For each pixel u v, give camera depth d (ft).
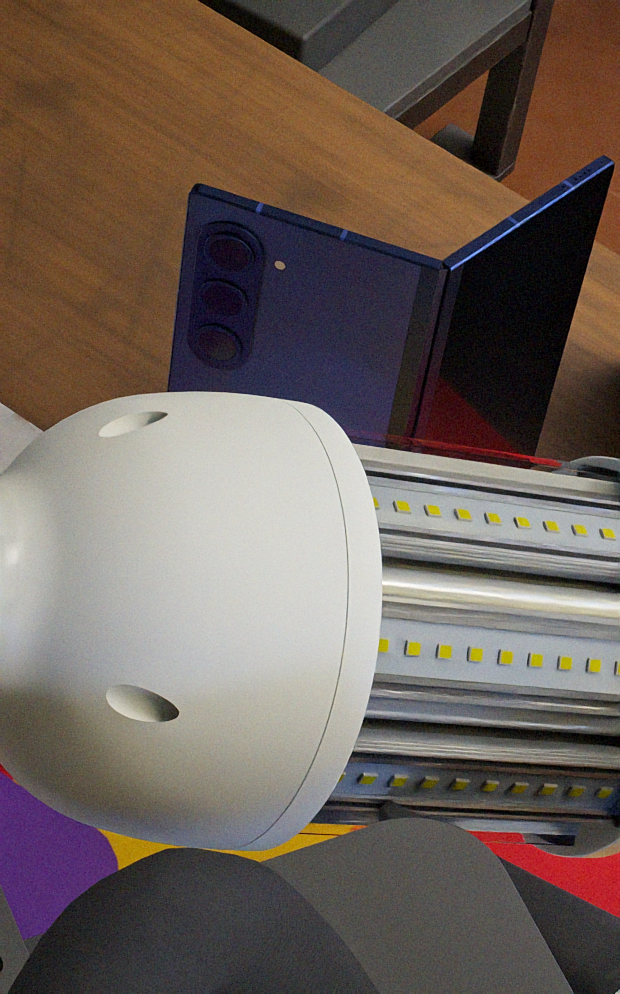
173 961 0.213
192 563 1.430
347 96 3.061
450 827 1.325
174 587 1.424
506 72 6.424
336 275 2.151
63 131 2.909
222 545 1.441
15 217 2.794
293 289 2.175
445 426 2.325
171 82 3.010
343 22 5.820
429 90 5.952
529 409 2.476
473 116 6.881
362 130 3.022
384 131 3.030
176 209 2.858
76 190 2.845
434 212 2.947
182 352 2.266
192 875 0.235
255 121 2.993
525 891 1.460
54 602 1.430
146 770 1.444
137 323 2.720
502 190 3.000
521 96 6.489
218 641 1.429
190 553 1.432
